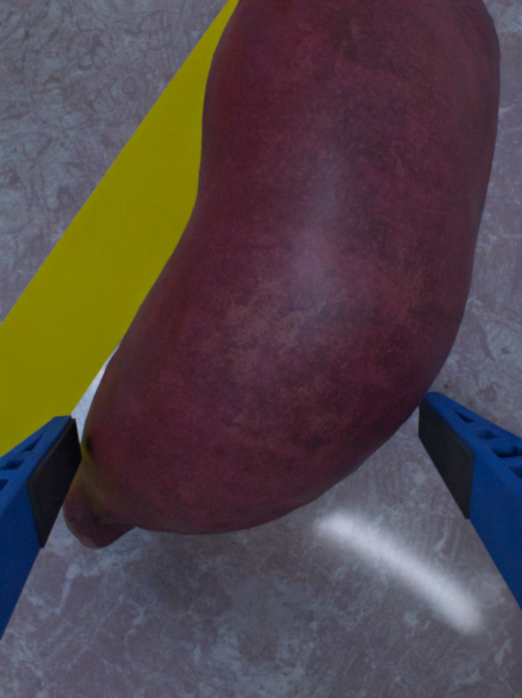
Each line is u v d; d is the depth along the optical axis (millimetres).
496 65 128
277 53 104
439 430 127
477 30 117
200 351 109
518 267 181
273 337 103
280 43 104
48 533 115
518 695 172
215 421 110
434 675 172
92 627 171
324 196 100
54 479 121
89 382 176
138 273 178
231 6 185
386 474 176
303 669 171
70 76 183
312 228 100
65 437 130
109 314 177
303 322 102
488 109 116
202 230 112
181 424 113
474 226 115
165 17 185
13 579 99
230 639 172
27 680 170
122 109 182
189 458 115
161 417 115
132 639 171
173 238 179
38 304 177
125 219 180
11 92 182
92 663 171
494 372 178
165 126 182
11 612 98
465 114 107
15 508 102
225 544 174
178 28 184
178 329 112
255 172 104
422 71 102
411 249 102
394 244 101
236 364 106
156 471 121
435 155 103
